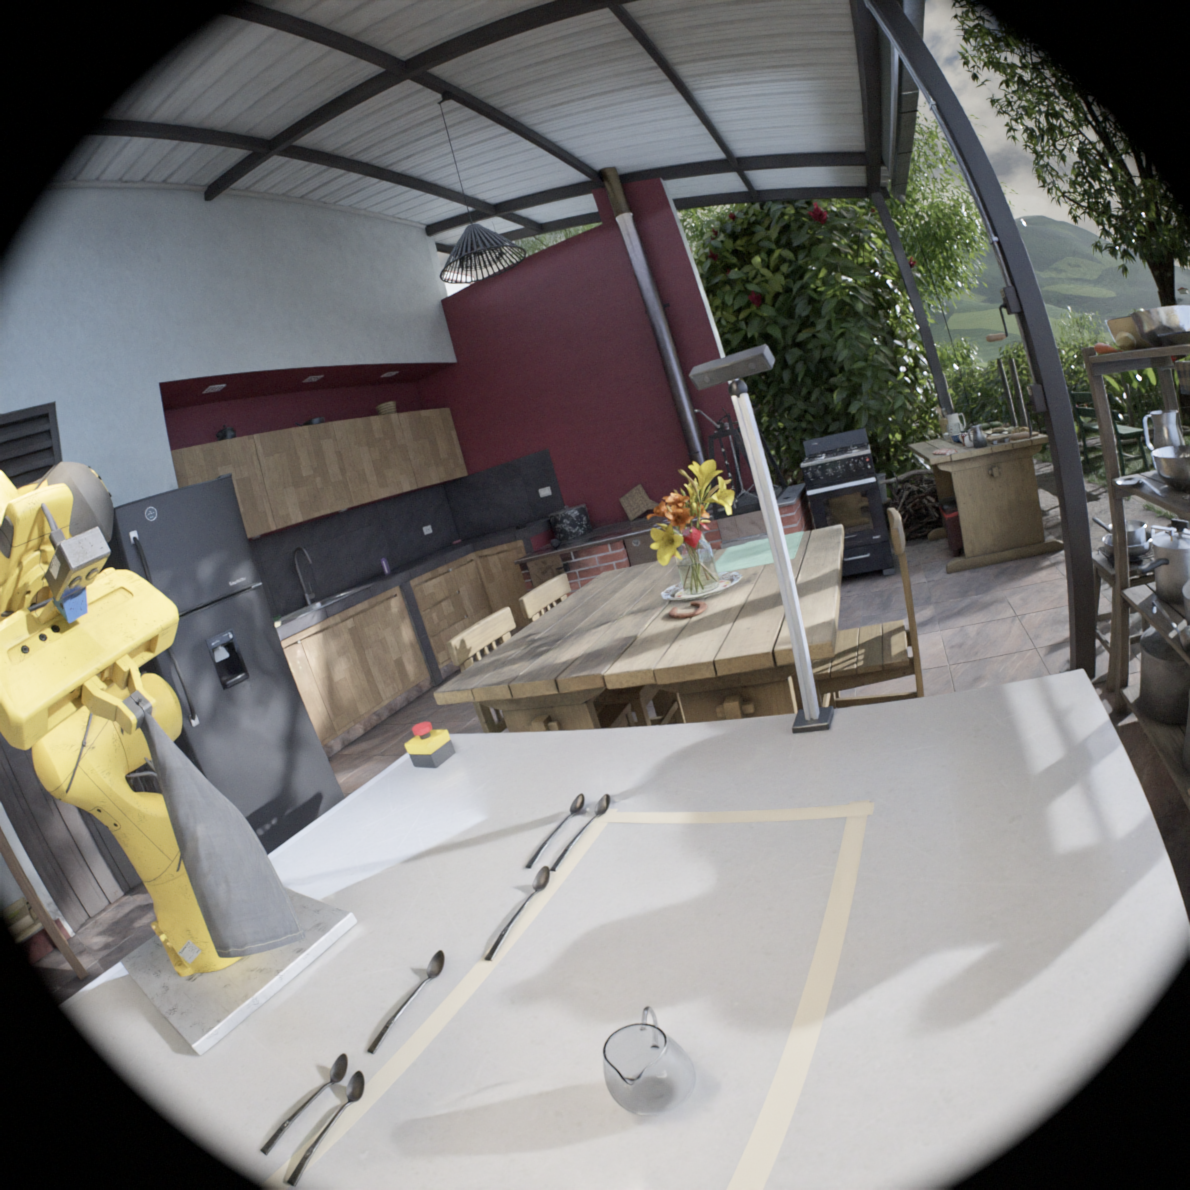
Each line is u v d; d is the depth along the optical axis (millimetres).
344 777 3304
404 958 621
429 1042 476
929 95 1530
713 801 816
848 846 625
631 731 1122
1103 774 523
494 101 2956
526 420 5550
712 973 505
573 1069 421
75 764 492
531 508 5776
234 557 2520
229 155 2694
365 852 901
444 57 2168
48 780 462
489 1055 452
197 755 2171
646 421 5124
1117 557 1509
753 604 1657
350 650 4048
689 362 4835
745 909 584
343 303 4355
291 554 4320
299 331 3928
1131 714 1562
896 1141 253
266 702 2551
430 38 2068
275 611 4110
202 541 2359
